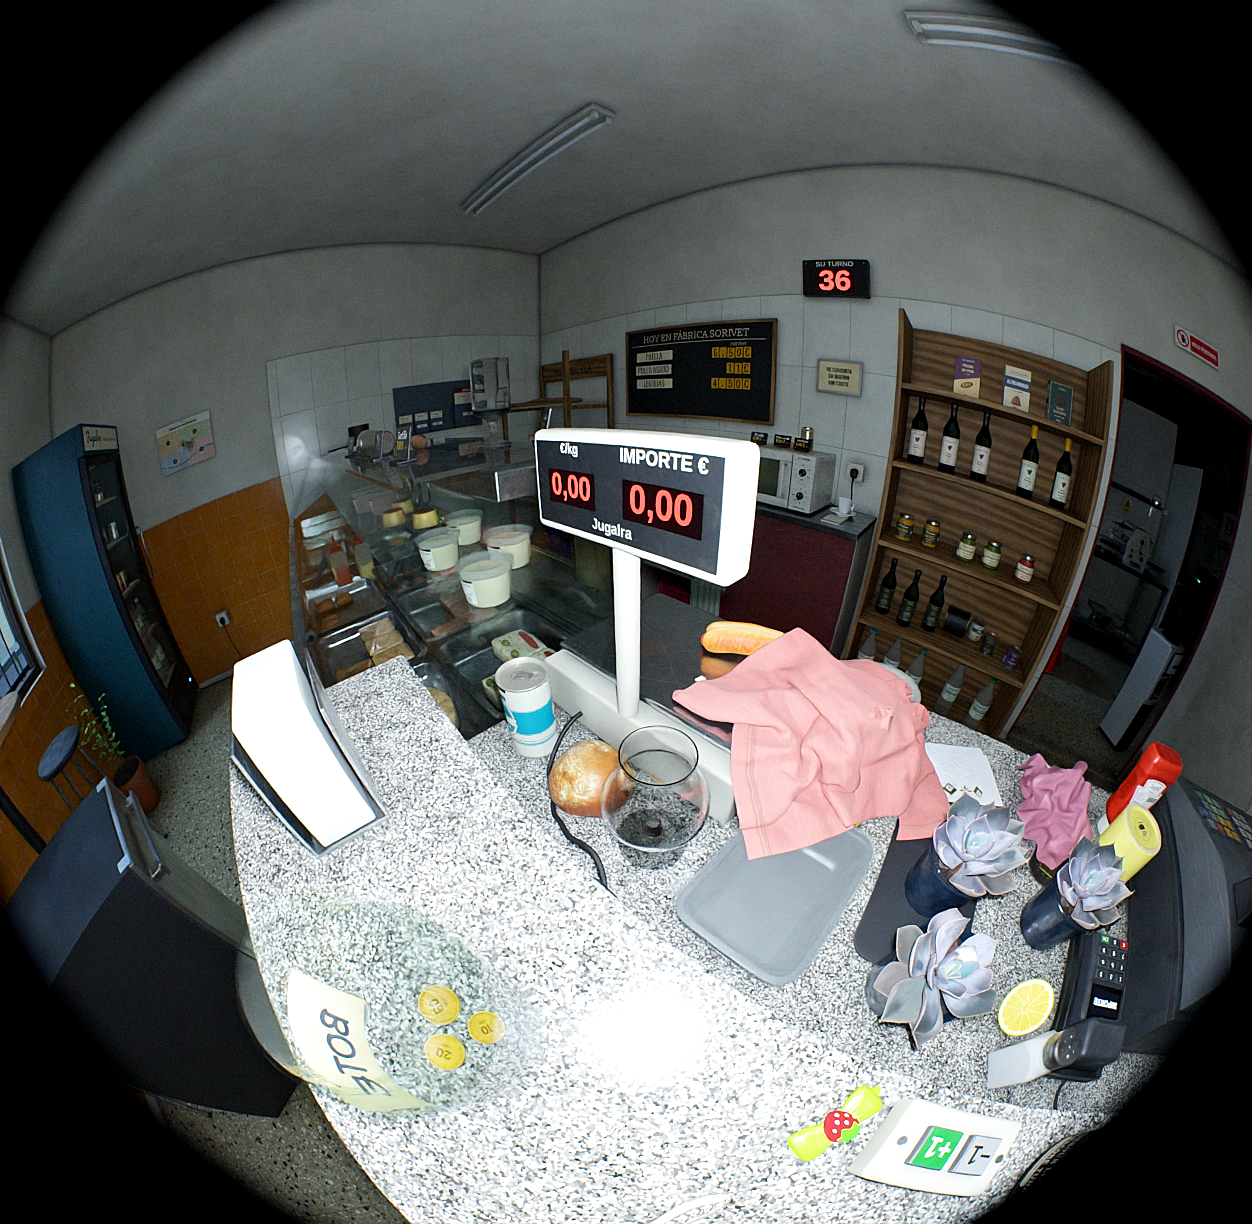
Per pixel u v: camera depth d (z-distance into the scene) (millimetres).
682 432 2374
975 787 393
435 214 1512
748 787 363
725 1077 97
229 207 521
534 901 194
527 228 1994
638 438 293
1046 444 984
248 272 1103
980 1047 106
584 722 540
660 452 281
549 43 350
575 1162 52
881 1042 160
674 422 2385
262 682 174
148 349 791
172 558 1410
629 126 913
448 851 218
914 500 1550
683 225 1714
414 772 274
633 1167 51
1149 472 1397
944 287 1031
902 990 159
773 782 366
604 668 509
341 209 1075
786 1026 118
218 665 1825
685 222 1695
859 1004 204
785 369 1766
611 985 149
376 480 2442
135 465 1017
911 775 388
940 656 1672
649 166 1274
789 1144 52
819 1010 209
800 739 401
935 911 250
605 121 822
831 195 1117
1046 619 1069
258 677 178
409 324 2140
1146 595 1644
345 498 2310
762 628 514
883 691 402
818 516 1658
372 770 269
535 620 950
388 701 346
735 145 1008
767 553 1801
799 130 787
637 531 326
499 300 2532
